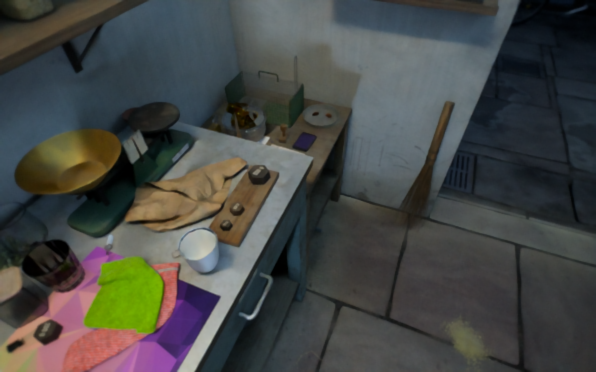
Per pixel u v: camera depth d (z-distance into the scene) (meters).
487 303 1.574
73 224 0.805
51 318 0.678
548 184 2.087
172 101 1.305
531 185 2.082
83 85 0.948
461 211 1.946
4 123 0.790
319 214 1.658
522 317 1.529
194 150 1.030
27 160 0.732
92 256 0.775
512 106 2.659
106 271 0.738
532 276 1.664
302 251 1.294
